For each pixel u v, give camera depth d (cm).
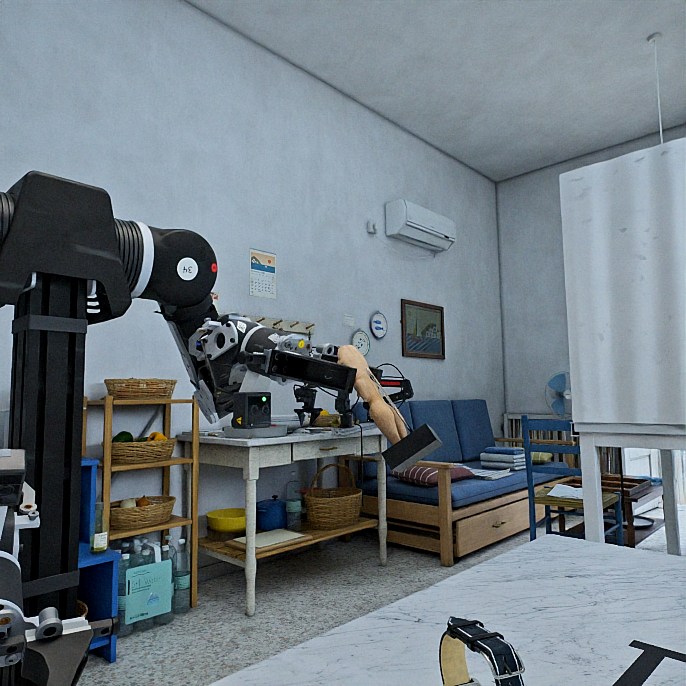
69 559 60.0
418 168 479.9
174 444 263.1
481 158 527.9
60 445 60.2
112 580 204.6
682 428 138.1
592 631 56.0
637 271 146.5
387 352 427.1
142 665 199.9
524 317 556.3
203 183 313.9
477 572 75.3
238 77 339.0
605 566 77.2
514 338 562.5
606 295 152.3
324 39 349.5
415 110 437.7
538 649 52.2
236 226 328.8
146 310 282.1
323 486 353.4
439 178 504.4
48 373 59.9
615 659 50.1
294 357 56.1
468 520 323.7
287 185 362.4
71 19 265.4
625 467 426.0
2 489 40.5
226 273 320.8
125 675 192.8
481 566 78.0
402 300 443.8
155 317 285.5
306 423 334.8
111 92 277.4
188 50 313.5
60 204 59.8
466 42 354.5
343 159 406.4
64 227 59.9
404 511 334.5
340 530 297.7
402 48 359.7
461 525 317.7
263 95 353.0
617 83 403.8
